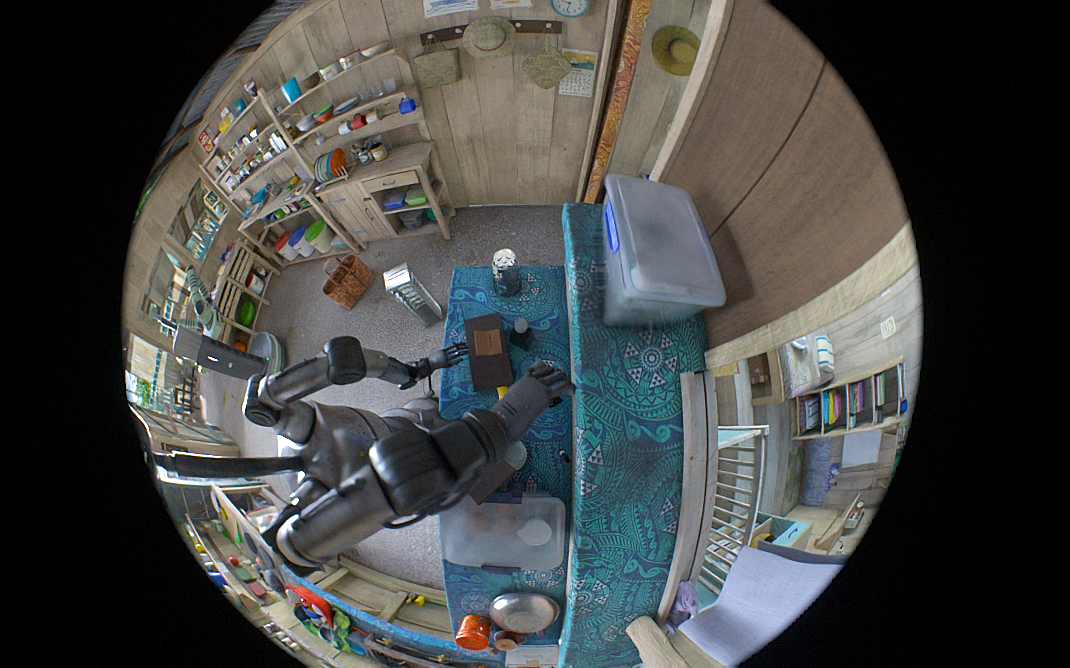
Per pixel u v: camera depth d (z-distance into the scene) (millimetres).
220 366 886
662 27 497
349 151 1376
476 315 923
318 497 375
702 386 509
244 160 886
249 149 826
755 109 194
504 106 1244
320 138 1058
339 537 126
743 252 365
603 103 1067
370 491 155
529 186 1976
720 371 1618
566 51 829
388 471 161
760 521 923
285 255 1910
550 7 537
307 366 397
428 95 1096
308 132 873
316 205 1375
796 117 106
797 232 210
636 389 475
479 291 958
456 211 2209
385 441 177
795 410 1395
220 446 981
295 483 414
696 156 451
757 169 264
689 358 493
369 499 149
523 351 873
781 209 235
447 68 863
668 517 367
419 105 1089
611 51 713
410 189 1762
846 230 98
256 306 1756
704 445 456
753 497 587
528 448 757
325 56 518
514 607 463
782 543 441
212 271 1125
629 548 349
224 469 164
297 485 412
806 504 801
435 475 171
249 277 1652
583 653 203
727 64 184
